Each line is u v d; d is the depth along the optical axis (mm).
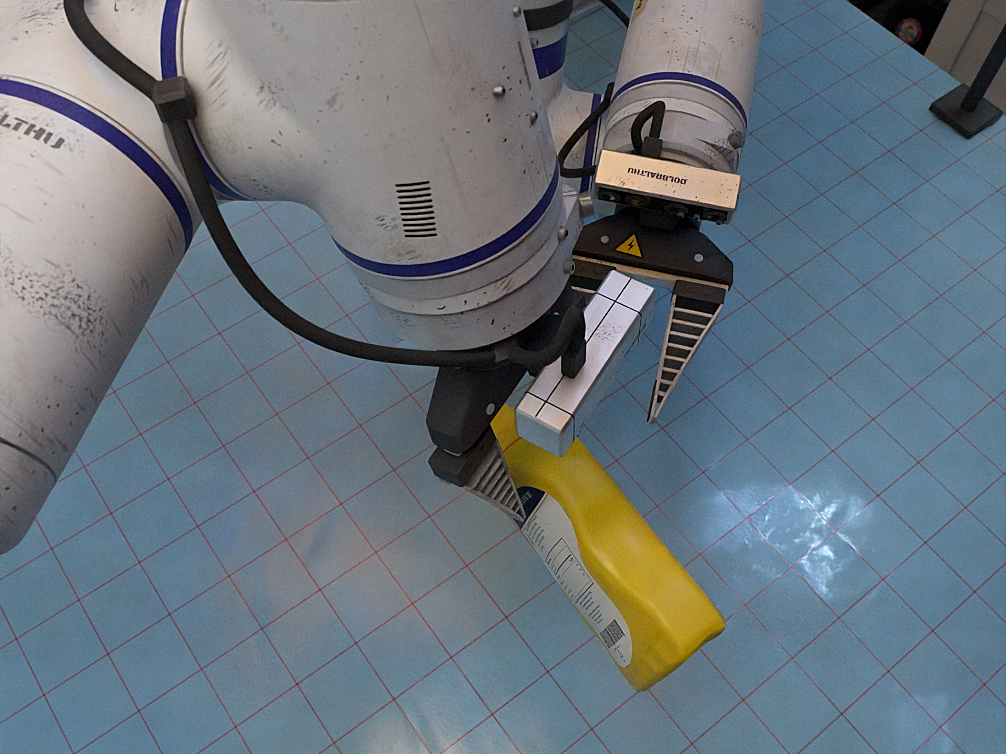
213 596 786
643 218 616
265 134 329
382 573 799
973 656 772
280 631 772
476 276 372
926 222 1008
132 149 330
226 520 821
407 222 345
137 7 333
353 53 290
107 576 793
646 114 605
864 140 1068
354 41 287
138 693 745
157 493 832
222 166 348
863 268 974
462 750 728
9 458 289
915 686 759
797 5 1186
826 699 753
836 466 858
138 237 332
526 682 756
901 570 809
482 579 798
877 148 1062
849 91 1108
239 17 292
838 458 862
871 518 833
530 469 541
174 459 849
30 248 299
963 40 1745
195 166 334
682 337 609
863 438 873
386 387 891
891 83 1117
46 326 299
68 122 318
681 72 640
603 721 741
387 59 293
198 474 842
